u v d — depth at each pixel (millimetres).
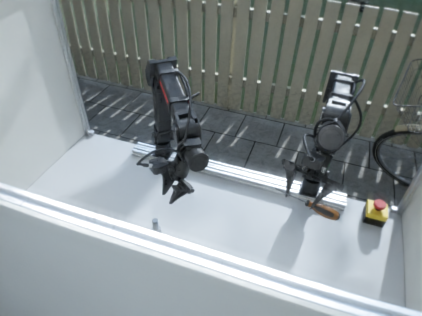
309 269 1053
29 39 1111
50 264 399
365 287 1011
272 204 1247
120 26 3009
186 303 342
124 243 315
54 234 344
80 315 484
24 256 413
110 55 3241
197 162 949
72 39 3276
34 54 1149
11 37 1040
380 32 2333
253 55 2754
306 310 276
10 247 411
